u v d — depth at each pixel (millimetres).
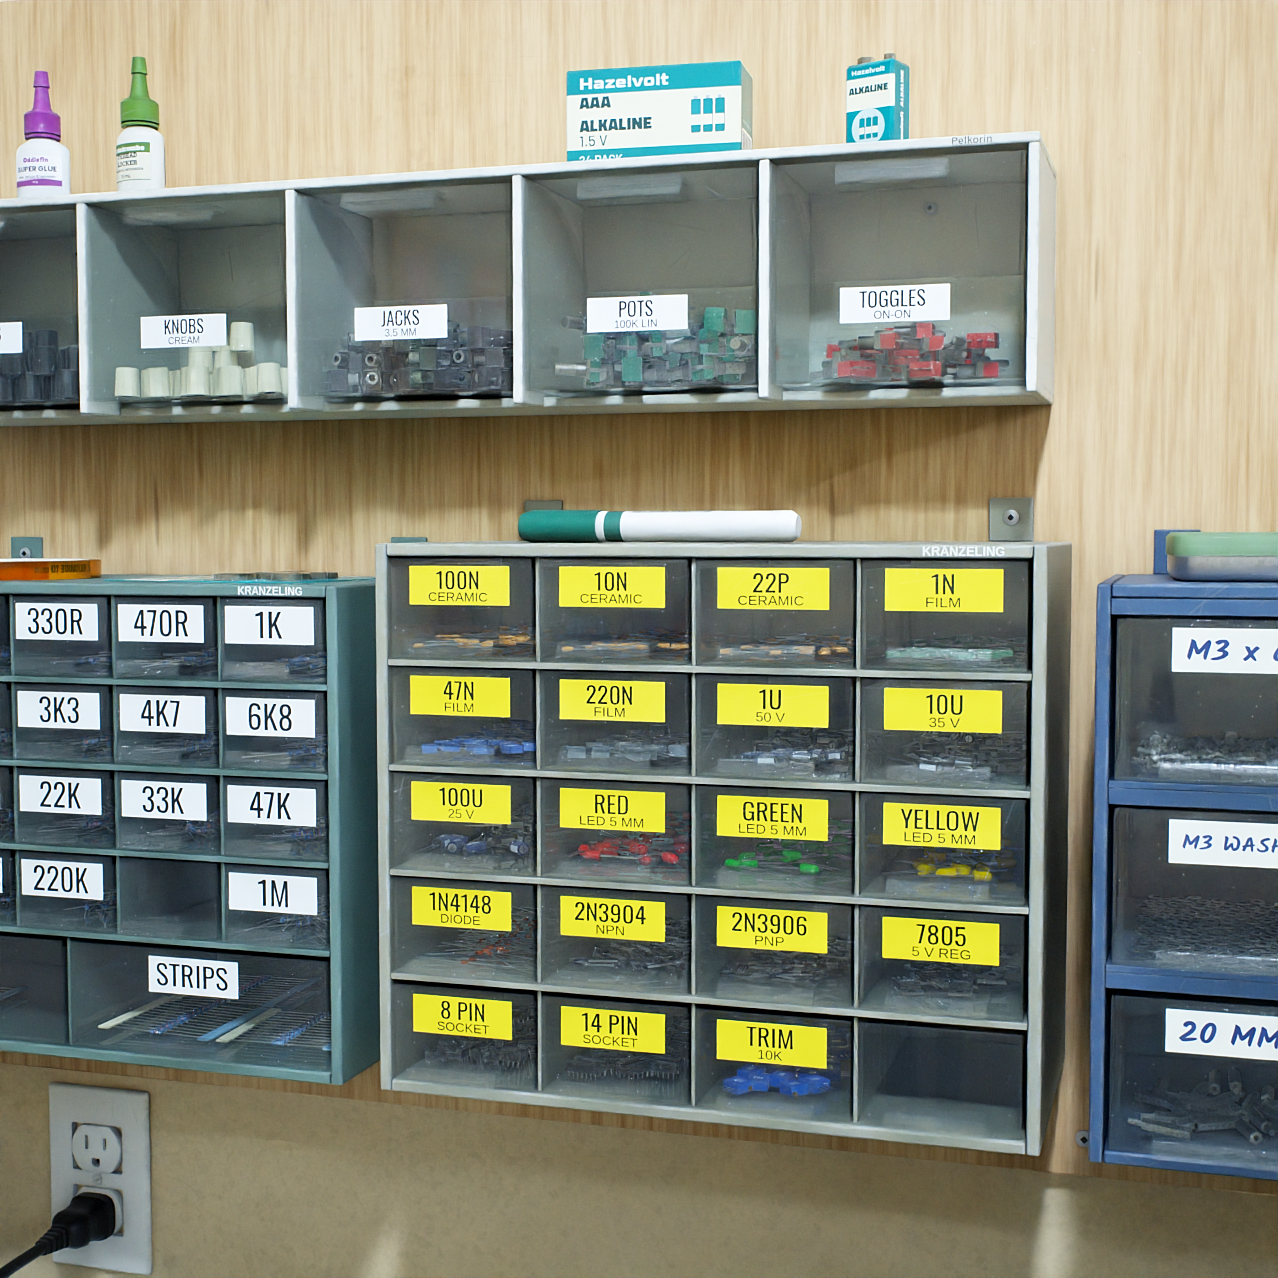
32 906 936
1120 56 877
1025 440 902
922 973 820
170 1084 1088
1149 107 874
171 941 896
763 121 932
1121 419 887
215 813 974
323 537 1022
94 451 1064
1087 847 904
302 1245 1067
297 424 1023
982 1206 943
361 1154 1052
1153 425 883
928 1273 954
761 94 931
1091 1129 764
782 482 940
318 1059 895
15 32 1063
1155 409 882
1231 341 869
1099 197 884
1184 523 881
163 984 897
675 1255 996
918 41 906
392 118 994
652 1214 999
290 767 888
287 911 874
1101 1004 759
